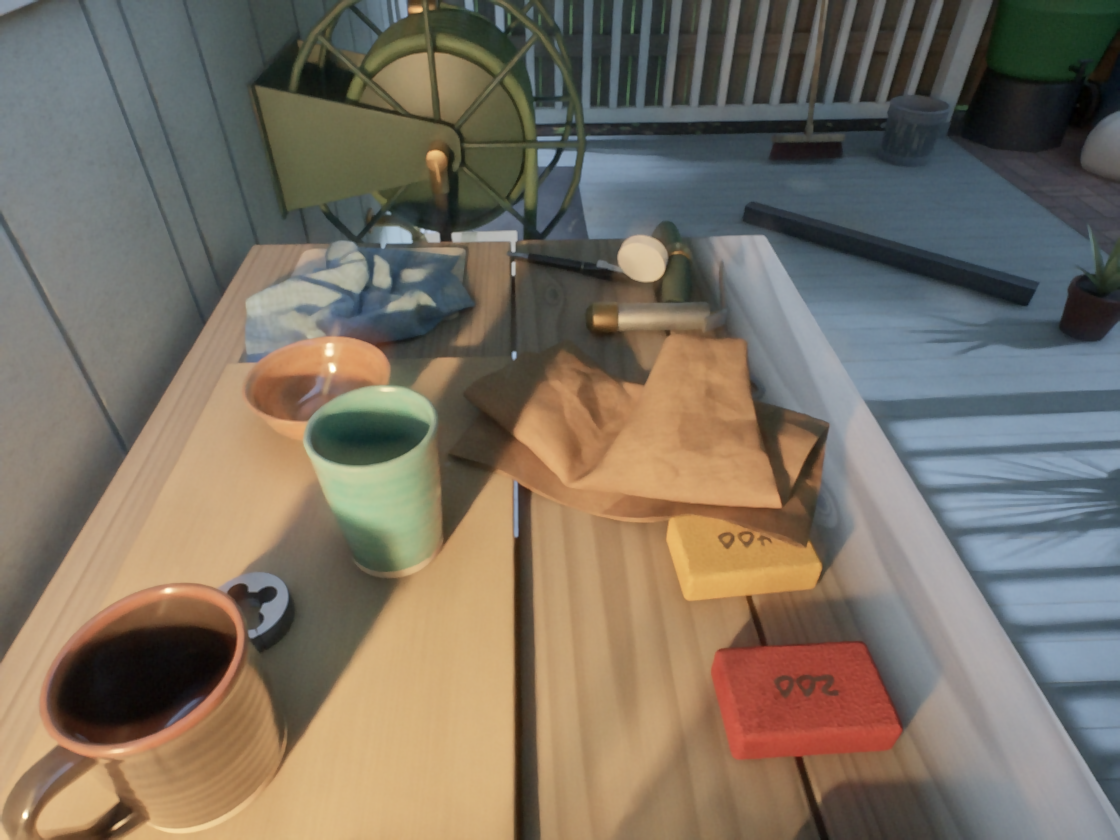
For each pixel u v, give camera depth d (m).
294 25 1.112
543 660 0.437
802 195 2.940
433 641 0.433
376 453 0.478
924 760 0.393
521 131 1.001
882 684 0.399
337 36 1.375
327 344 0.597
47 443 0.513
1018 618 1.398
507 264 0.821
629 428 0.522
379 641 0.433
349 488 0.403
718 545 0.473
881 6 3.103
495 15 3.343
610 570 0.489
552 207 2.840
